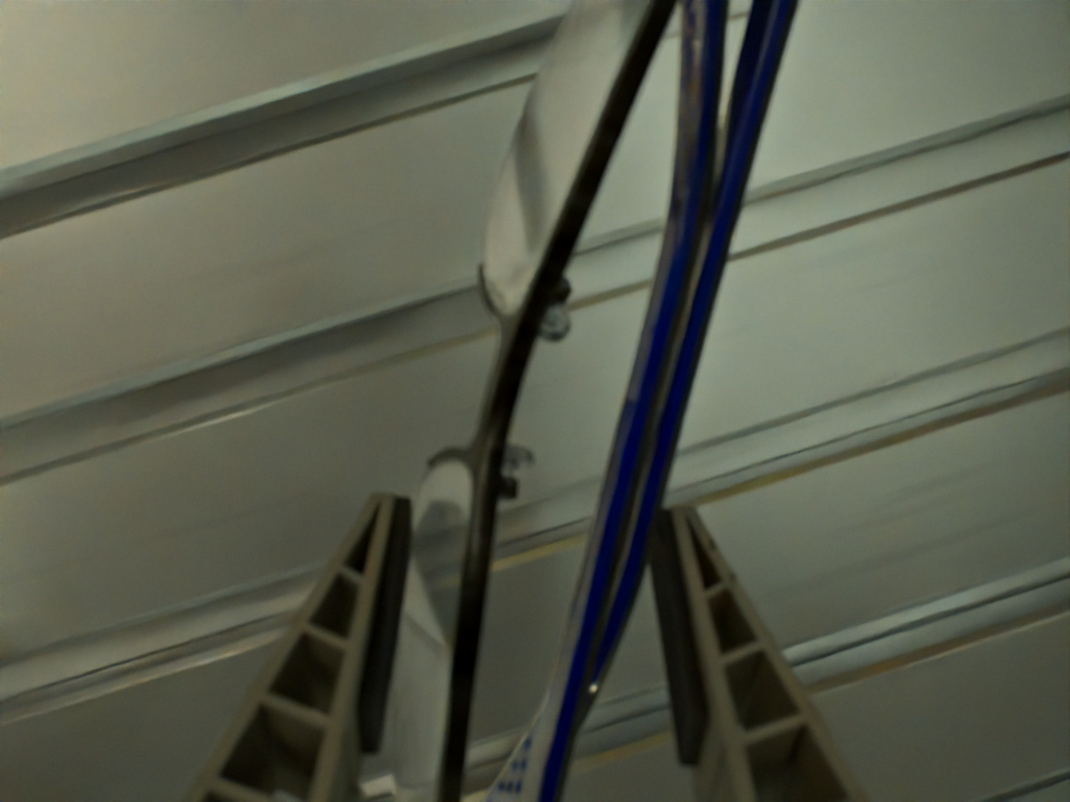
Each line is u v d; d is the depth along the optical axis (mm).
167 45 151
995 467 163
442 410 157
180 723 158
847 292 159
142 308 154
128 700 158
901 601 163
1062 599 167
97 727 158
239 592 159
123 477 155
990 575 164
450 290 157
